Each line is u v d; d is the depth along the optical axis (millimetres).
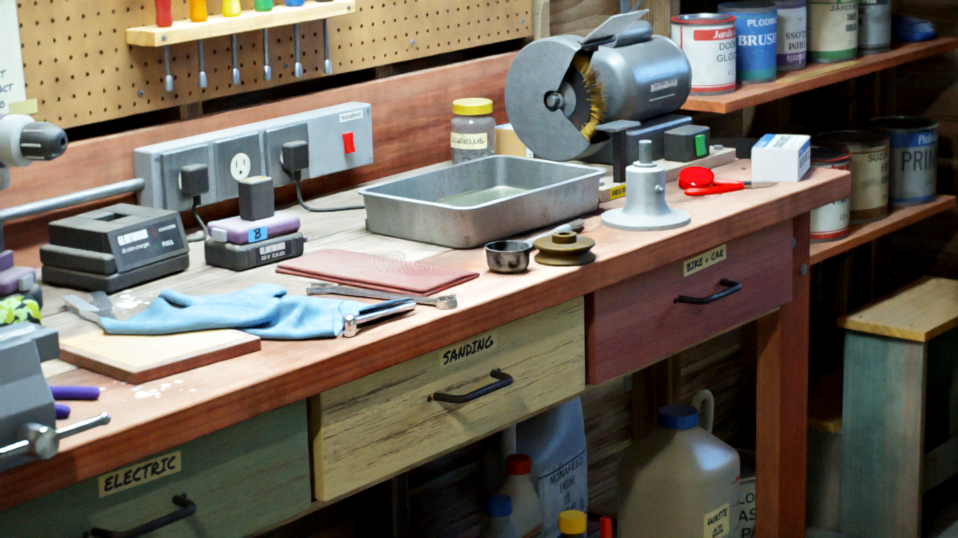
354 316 2240
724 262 2856
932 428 4202
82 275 2453
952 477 4196
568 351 2583
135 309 2376
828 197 3003
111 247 2443
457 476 3538
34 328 1845
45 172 2578
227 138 2764
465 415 2431
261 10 2782
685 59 3091
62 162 2598
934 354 4162
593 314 2620
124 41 2648
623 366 2688
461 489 3556
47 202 2561
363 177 3061
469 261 2562
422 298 2362
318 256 2562
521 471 2988
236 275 2522
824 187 2989
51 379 2112
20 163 2283
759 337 3077
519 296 2429
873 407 3898
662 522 3014
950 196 4139
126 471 2006
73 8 2573
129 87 2666
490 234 2640
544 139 2951
